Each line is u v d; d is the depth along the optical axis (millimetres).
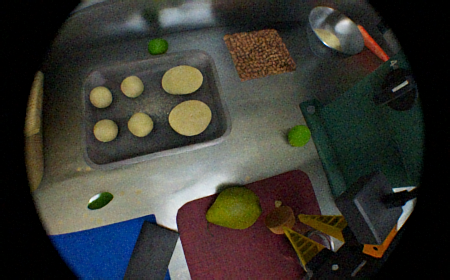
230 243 289
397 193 108
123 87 305
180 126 316
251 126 351
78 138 304
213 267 276
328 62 422
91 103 312
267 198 316
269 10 394
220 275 274
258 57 377
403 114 176
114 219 278
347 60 434
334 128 325
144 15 322
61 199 273
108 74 331
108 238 268
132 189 295
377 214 110
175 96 347
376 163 251
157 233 274
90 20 287
